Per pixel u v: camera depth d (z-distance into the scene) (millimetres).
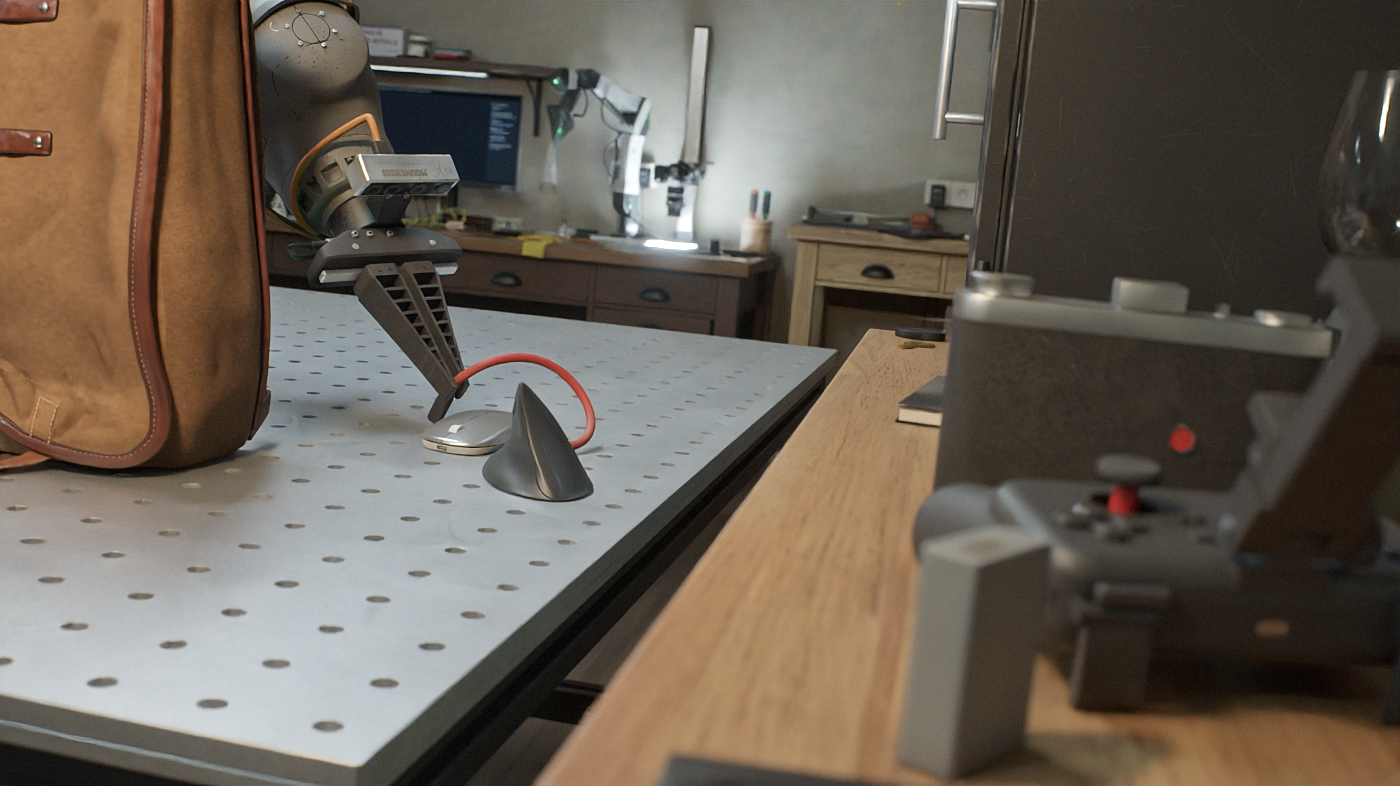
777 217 4765
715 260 4092
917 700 311
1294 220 907
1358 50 884
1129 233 929
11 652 574
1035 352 542
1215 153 910
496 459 966
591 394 1361
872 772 310
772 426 1472
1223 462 535
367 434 1080
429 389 1308
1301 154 900
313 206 1131
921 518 452
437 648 636
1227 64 901
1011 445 549
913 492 604
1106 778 317
